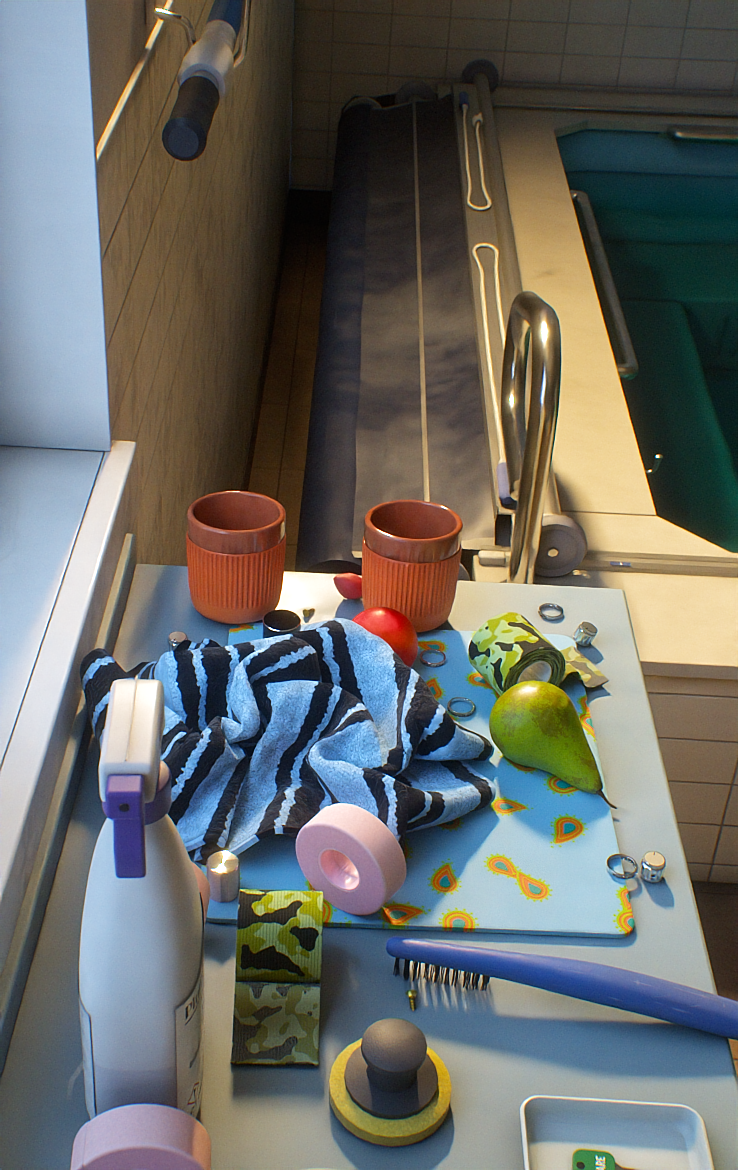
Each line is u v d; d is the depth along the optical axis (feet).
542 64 13.554
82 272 3.920
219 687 3.560
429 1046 2.904
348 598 4.091
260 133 9.827
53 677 3.374
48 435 4.199
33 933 3.019
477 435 7.953
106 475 4.117
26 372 4.089
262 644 3.573
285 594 4.134
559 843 3.356
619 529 7.497
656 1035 2.955
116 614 3.885
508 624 3.728
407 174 11.662
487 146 11.599
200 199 6.335
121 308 4.354
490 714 3.549
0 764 3.131
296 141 13.993
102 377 4.092
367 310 9.670
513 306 7.367
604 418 8.472
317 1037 2.900
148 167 4.745
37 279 3.935
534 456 6.511
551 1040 2.931
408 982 3.030
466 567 8.182
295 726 3.470
